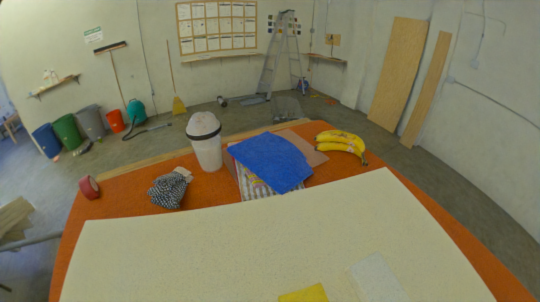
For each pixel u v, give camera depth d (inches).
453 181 64.18
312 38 143.07
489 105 46.80
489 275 7.05
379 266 8.80
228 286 8.69
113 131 92.08
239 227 12.28
